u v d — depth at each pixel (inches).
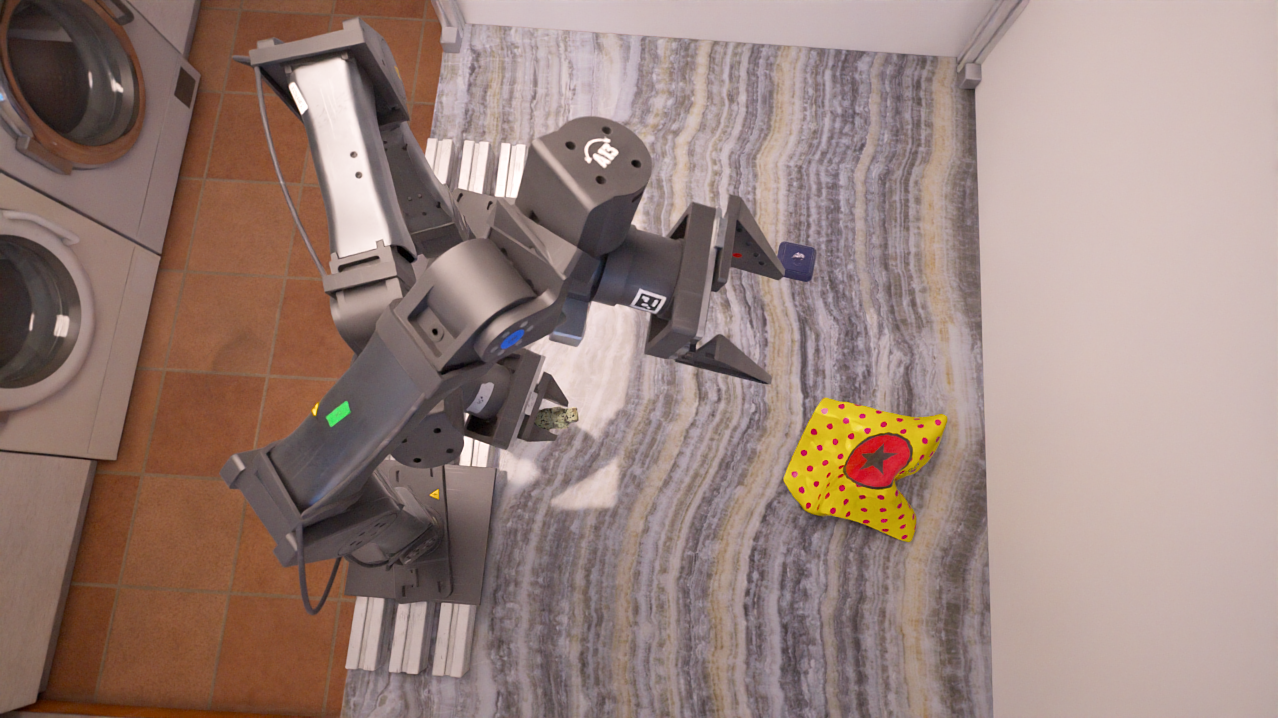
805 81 43.59
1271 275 21.46
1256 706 20.88
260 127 80.52
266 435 72.96
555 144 14.82
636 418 39.01
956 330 40.21
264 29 83.27
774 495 38.15
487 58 43.80
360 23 21.48
